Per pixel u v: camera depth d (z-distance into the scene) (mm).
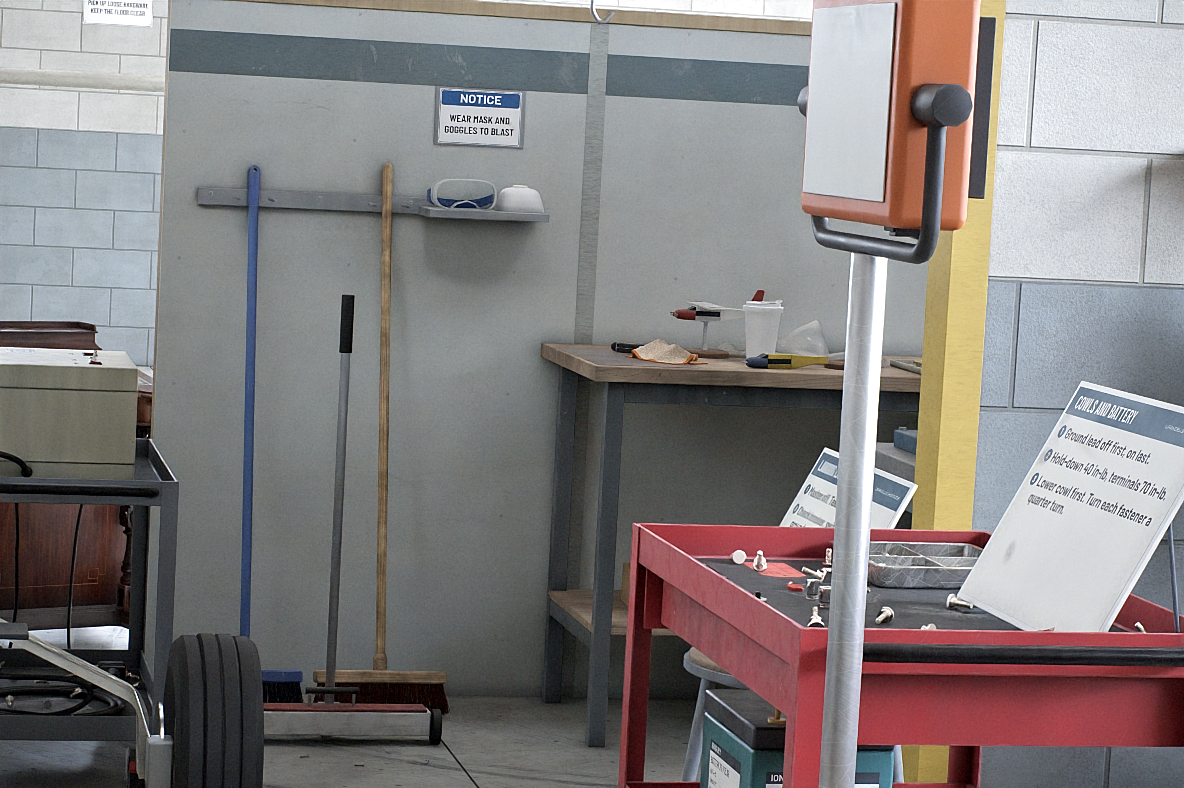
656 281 7409
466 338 7320
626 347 7153
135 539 6759
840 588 1914
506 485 7379
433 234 7277
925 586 3902
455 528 7362
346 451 7284
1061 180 4679
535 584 7420
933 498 4691
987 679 3369
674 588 3957
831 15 1928
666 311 7422
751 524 7525
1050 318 4699
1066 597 3505
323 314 7238
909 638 3308
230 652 5498
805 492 4616
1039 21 4645
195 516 7220
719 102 7398
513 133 7292
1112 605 3386
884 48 1819
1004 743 3382
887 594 3841
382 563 7104
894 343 7559
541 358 7366
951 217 1809
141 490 5912
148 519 6737
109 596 7819
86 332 7925
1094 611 3419
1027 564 3653
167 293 7152
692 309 7174
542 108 7303
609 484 6835
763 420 7505
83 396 6192
